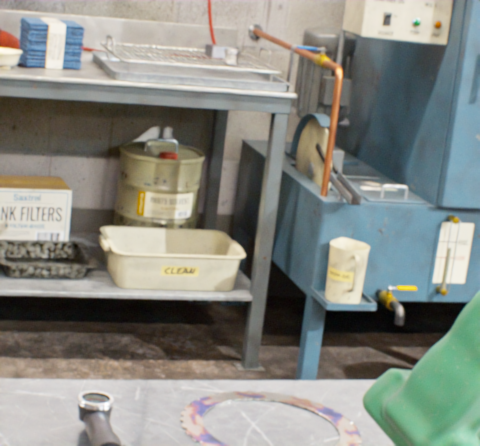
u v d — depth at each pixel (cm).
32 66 363.5
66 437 128.2
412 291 380.4
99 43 419.5
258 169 424.2
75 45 366.3
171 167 406.1
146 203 408.8
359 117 433.3
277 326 437.8
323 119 385.3
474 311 31.2
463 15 360.1
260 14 439.5
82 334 406.4
